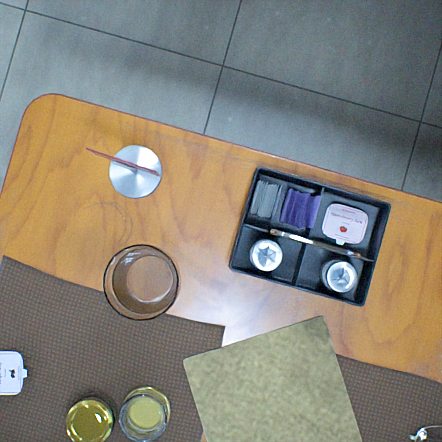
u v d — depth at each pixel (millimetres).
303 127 1765
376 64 1768
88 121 1014
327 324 1010
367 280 963
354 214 993
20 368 990
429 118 1766
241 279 1011
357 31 1769
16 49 1767
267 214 950
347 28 1769
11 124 1764
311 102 1766
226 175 1013
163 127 1014
